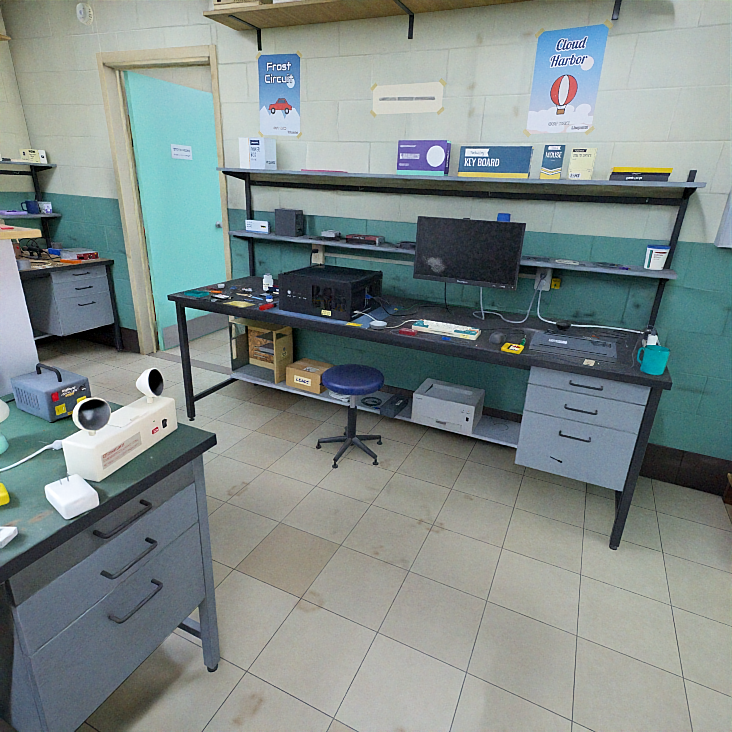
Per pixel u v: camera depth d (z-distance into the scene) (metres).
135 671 1.463
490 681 1.473
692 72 1.985
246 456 2.578
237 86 2.858
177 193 3.870
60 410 1.226
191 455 1.138
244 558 1.895
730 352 2.221
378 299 2.483
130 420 1.069
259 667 1.484
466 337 2.090
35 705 0.952
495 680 1.477
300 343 3.244
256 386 3.442
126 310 3.878
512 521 2.167
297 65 2.664
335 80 2.601
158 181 3.682
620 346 2.079
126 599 1.081
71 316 3.562
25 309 1.369
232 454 2.592
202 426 2.867
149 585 1.137
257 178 2.991
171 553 1.184
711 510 2.314
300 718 1.353
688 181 2.065
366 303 2.426
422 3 2.207
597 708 1.417
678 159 2.086
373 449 2.695
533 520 2.180
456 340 2.070
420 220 2.276
